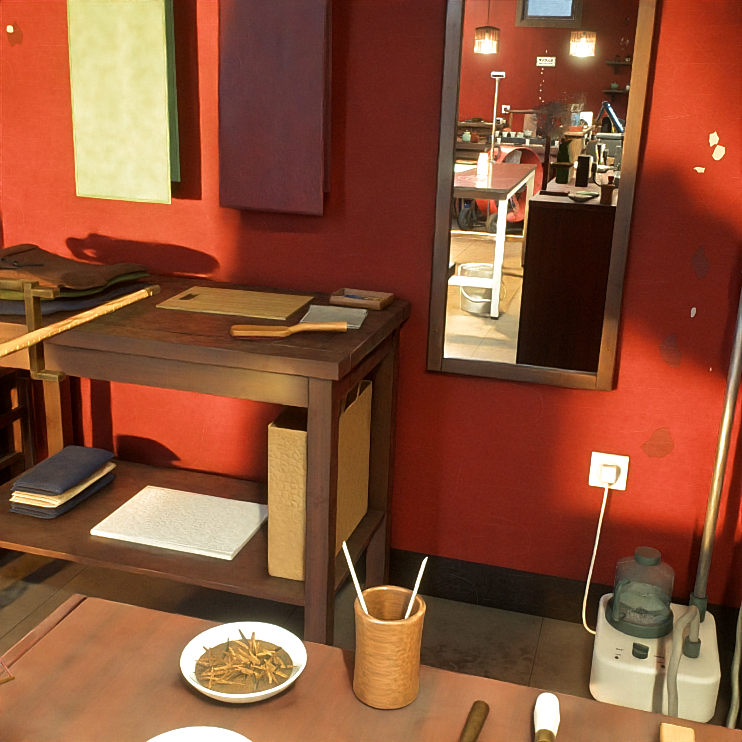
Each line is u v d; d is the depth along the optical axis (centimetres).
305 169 208.2
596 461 217.7
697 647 196.2
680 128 193.6
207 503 227.2
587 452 218.7
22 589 237.3
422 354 223.6
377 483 227.8
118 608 76.0
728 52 187.2
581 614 230.7
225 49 205.5
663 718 65.2
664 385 209.3
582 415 216.6
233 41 204.1
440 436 228.1
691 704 191.9
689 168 195.2
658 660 195.8
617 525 221.6
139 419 251.7
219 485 240.1
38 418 261.2
